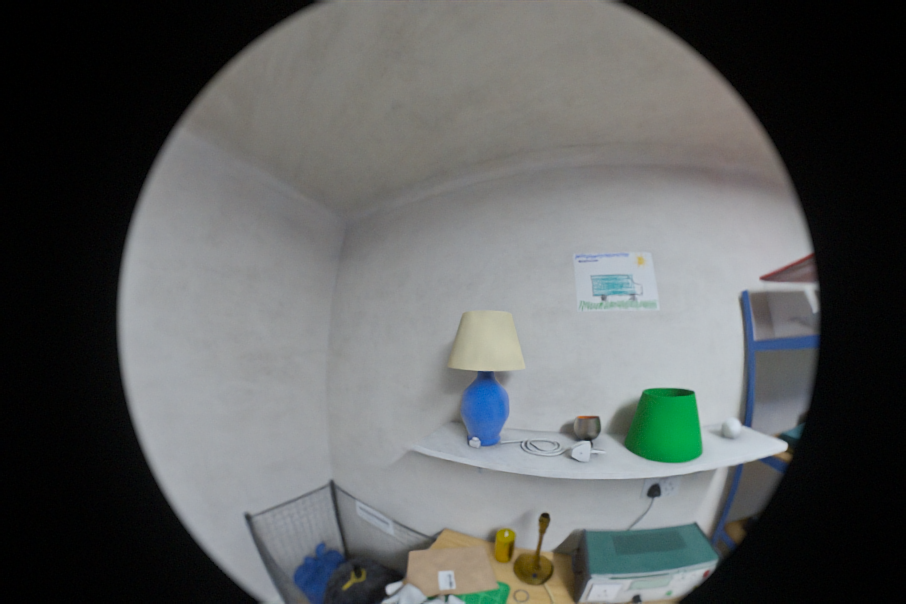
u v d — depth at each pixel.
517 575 0.410
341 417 1.004
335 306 1.140
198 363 0.459
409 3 0.184
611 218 0.641
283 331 0.863
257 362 0.720
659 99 0.341
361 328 1.018
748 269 0.394
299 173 0.747
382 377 0.920
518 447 0.522
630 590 0.219
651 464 0.322
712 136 0.356
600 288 0.634
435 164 0.830
